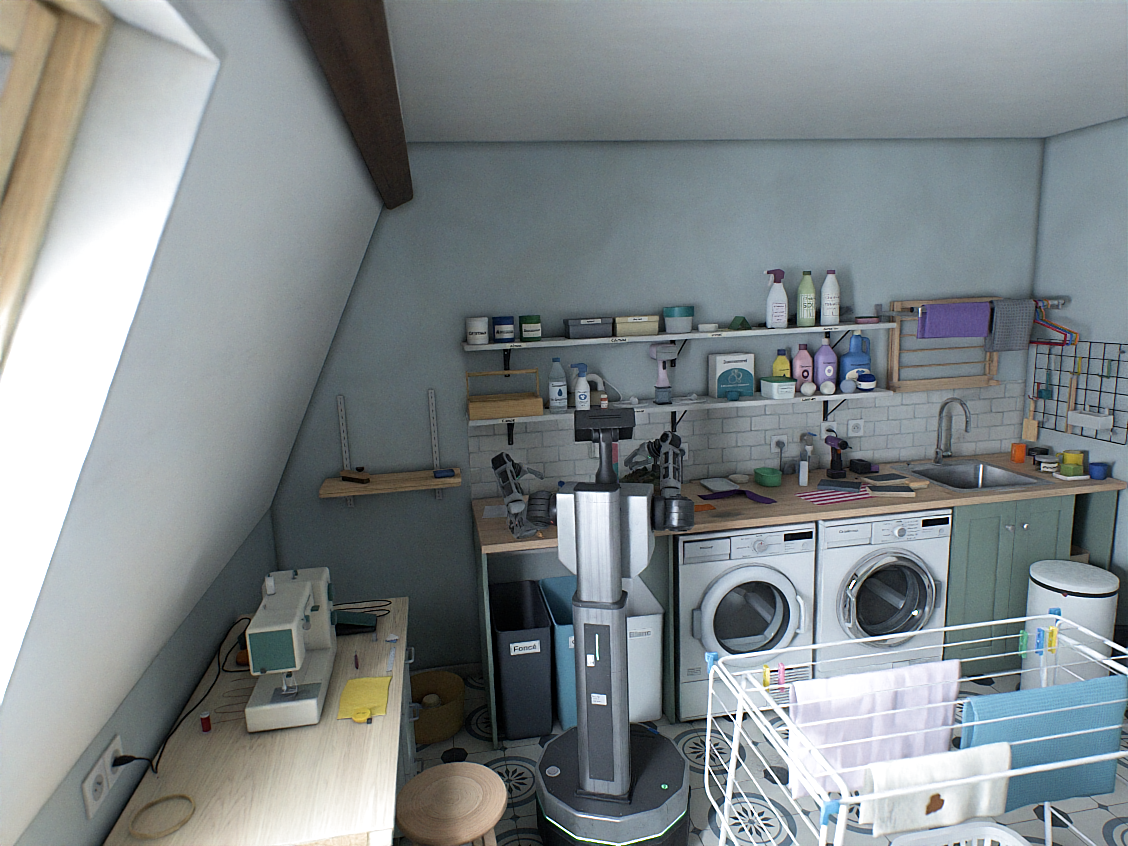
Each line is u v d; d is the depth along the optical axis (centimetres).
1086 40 207.4
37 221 80.0
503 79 221.3
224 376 143.7
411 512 332.7
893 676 173.3
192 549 179.5
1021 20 188.7
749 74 227.0
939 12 180.5
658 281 333.9
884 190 345.3
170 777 169.3
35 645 96.4
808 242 343.3
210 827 152.5
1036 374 370.4
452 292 318.6
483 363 326.5
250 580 279.9
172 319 100.8
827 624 308.8
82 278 83.5
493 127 284.1
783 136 325.3
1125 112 305.3
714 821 249.8
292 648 182.6
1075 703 163.9
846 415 362.6
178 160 83.1
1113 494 325.5
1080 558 334.0
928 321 325.0
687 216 330.9
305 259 181.2
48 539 87.8
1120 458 328.0
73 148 81.0
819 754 146.1
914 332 361.2
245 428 188.1
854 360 345.5
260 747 179.4
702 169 328.3
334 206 193.2
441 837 184.6
